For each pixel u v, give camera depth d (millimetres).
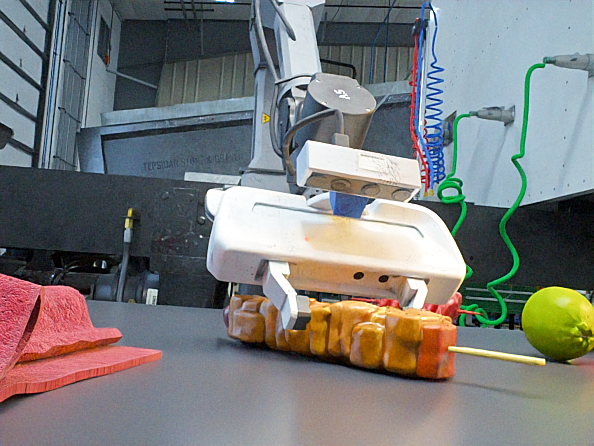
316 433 219
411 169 436
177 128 8285
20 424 202
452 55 3220
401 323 353
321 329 388
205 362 359
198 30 14712
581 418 280
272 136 573
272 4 679
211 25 14964
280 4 726
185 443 195
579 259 2090
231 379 311
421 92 2738
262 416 238
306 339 408
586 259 2092
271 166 744
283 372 344
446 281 449
